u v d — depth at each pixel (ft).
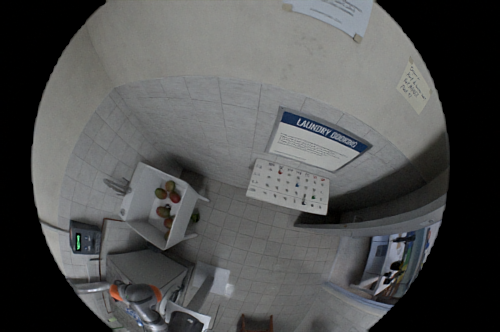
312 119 1.329
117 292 0.696
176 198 3.429
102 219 1.841
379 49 0.276
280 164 2.609
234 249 4.617
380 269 2.367
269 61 0.951
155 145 3.779
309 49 0.699
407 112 0.461
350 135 1.247
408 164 0.885
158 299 0.942
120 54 0.882
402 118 0.576
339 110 1.080
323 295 2.888
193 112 1.957
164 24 0.631
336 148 1.564
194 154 3.712
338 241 4.442
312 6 0.315
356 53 0.485
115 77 1.344
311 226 3.516
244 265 4.307
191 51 0.989
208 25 0.696
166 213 3.296
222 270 4.162
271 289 3.732
